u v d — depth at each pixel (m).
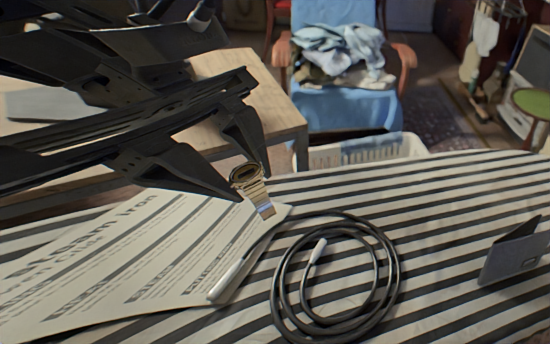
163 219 0.488
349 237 0.514
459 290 0.475
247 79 0.360
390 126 1.764
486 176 0.702
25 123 0.643
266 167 0.344
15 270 0.452
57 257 0.457
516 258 0.487
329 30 1.732
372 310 0.427
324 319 0.402
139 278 0.431
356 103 1.676
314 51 1.617
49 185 0.547
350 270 0.468
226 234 0.476
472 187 0.664
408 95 2.473
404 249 0.515
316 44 1.637
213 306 0.409
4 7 0.291
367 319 0.411
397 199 0.598
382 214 0.563
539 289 0.500
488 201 0.639
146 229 0.477
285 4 2.324
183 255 0.449
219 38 0.265
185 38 0.244
